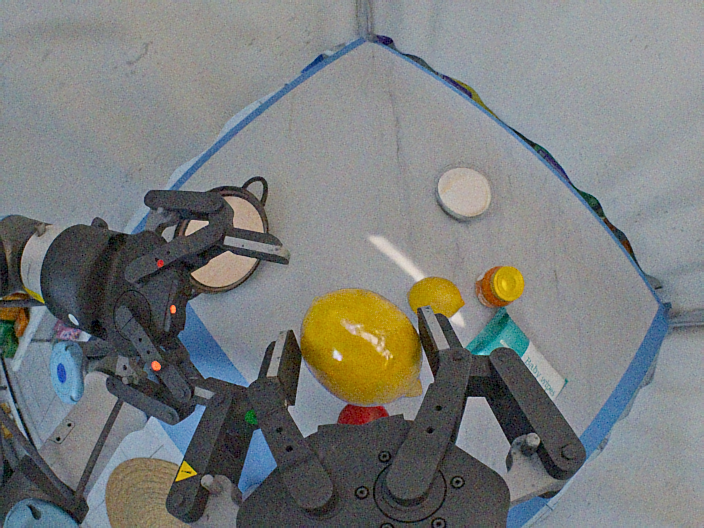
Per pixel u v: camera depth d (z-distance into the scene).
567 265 0.426
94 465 0.146
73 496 0.113
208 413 0.103
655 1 0.113
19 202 0.260
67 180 0.332
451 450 0.076
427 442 0.075
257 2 0.341
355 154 0.493
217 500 0.074
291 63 0.512
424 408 0.086
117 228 0.496
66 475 0.128
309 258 0.465
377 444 0.084
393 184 0.477
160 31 0.282
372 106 0.512
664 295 0.441
